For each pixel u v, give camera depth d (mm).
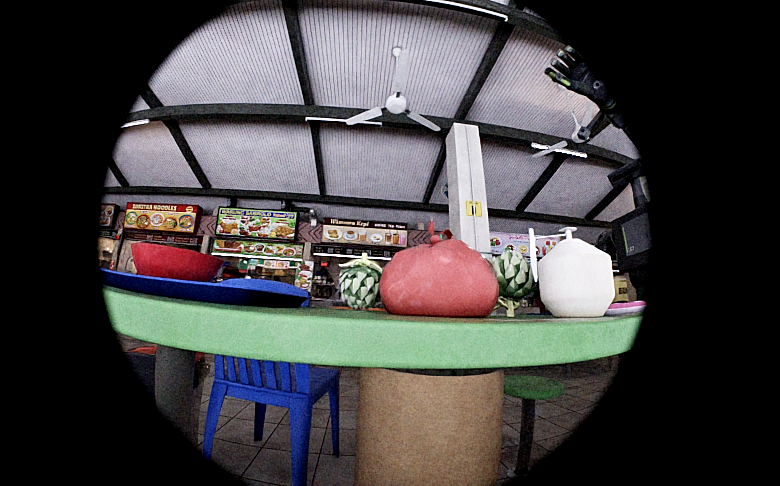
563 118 3746
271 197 5639
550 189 5500
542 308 7045
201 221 5881
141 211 5630
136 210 5622
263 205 6302
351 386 2244
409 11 2448
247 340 166
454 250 369
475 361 174
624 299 608
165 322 164
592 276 313
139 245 362
